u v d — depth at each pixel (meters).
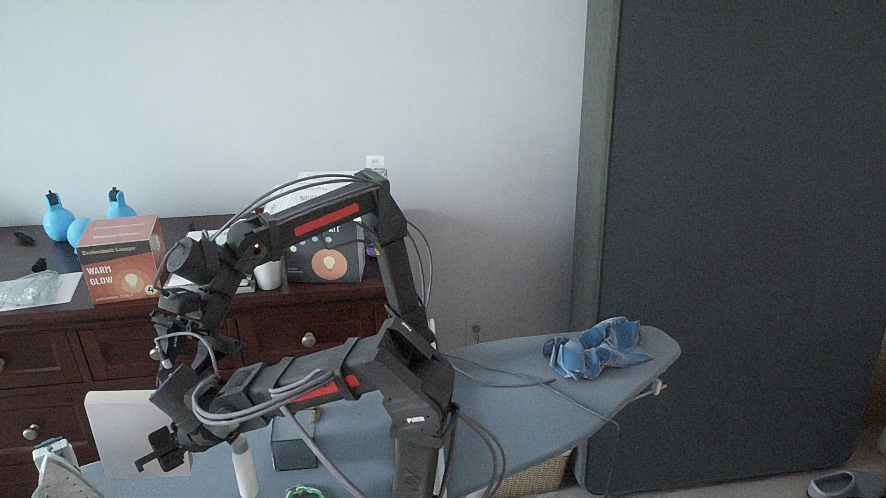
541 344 1.468
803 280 1.811
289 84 1.708
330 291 1.467
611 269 1.701
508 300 2.175
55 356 1.484
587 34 1.645
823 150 1.679
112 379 1.535
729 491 2.032
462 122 1.837
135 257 1.379
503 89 1.808
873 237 1.798
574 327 1.902
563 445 1.189
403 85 1.758
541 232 2.062
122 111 1.675
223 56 1.648
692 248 1.718
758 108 1.609
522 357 1.424
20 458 1.607
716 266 1.750
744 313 1.818
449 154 1.879
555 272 2.148
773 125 1.631
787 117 1.630
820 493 1.968
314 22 1.642
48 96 1.629
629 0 1.467
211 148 1.760
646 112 1.566
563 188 1.995
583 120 1.714
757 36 1.544
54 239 1.660
